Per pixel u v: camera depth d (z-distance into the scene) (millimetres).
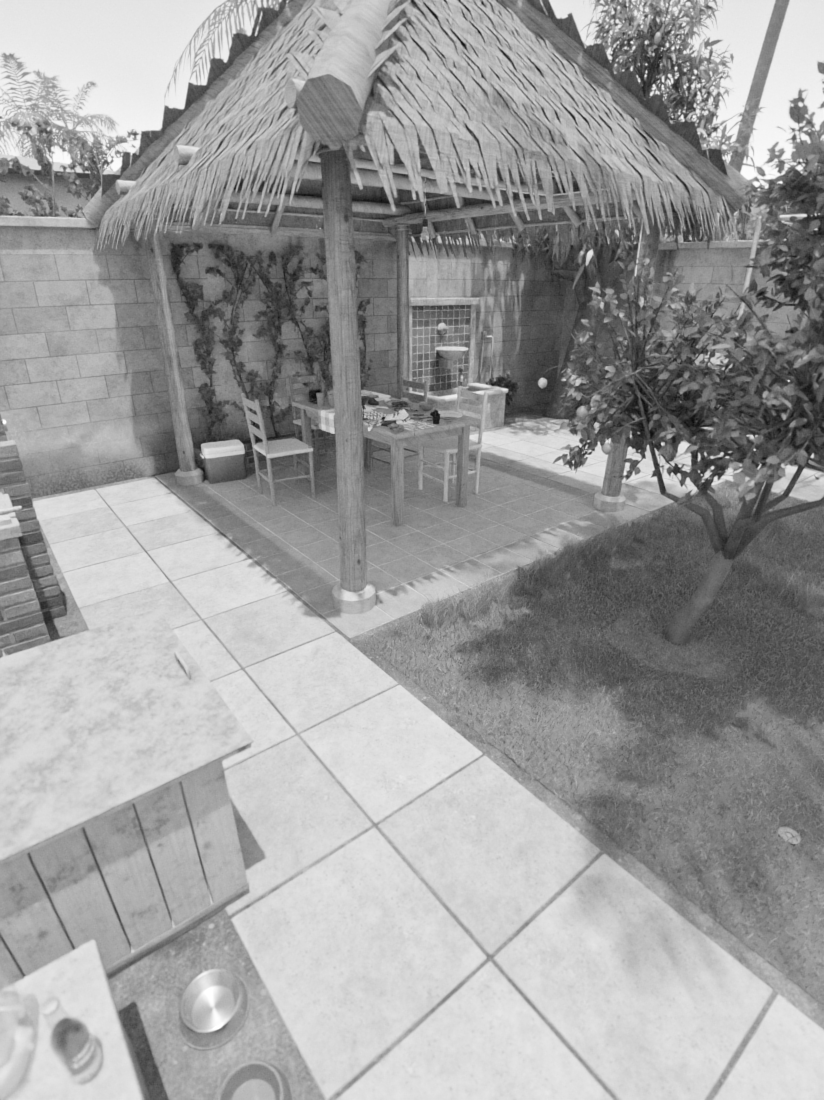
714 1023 1418
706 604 2846
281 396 6188
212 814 1538
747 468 1820
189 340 5395
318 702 2573
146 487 5266
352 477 2964
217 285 5379
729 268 6608
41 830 1222
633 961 1566
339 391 2781
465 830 1966
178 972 1539
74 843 1301
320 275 5833
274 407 6181
